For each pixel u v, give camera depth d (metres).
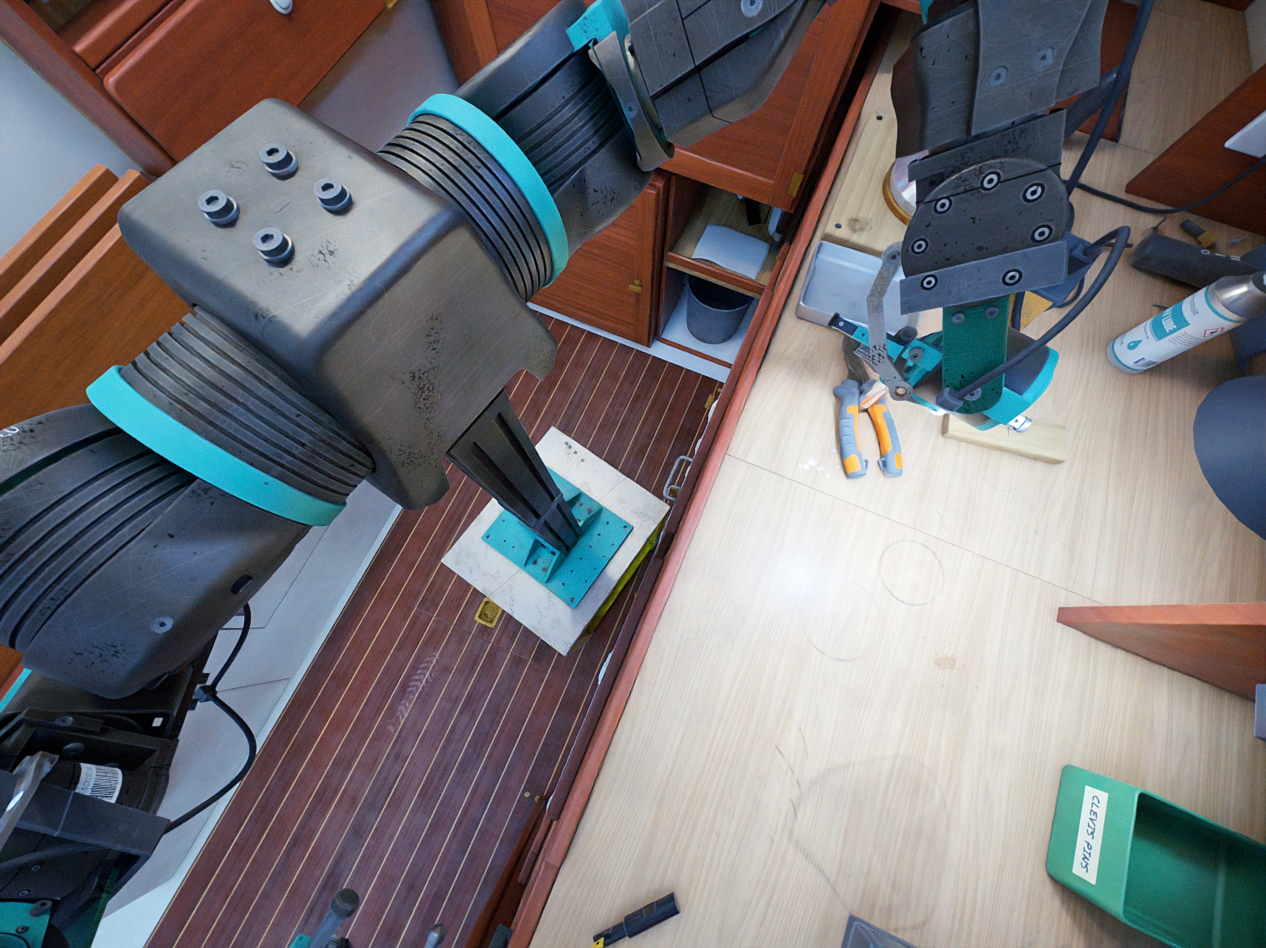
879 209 0.614
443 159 0.210
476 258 0.200
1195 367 0.576
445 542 1.376
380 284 0.169
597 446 1.470
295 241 0.169
